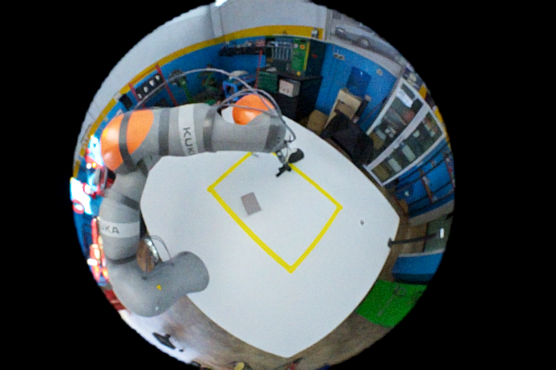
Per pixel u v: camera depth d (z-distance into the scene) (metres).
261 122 0.255
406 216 1.207
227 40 1.373
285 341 0.264
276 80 1.285
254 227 0.542
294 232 0.528
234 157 0.690
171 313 0.745
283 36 0.642
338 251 0.477
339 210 0.556
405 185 1.027
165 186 0.633
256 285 0.435
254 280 0.445
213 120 0.210
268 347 0.241
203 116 0.204
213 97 2.561
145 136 0.143
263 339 0.280
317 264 0.462
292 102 1.434
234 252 0.498
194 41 1.105
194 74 2.142
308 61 0.862
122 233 0.123
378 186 1.480
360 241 0.482
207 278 0.431
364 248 0.463
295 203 0.580
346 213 0.548
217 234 0.529
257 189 0.611
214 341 0.601
